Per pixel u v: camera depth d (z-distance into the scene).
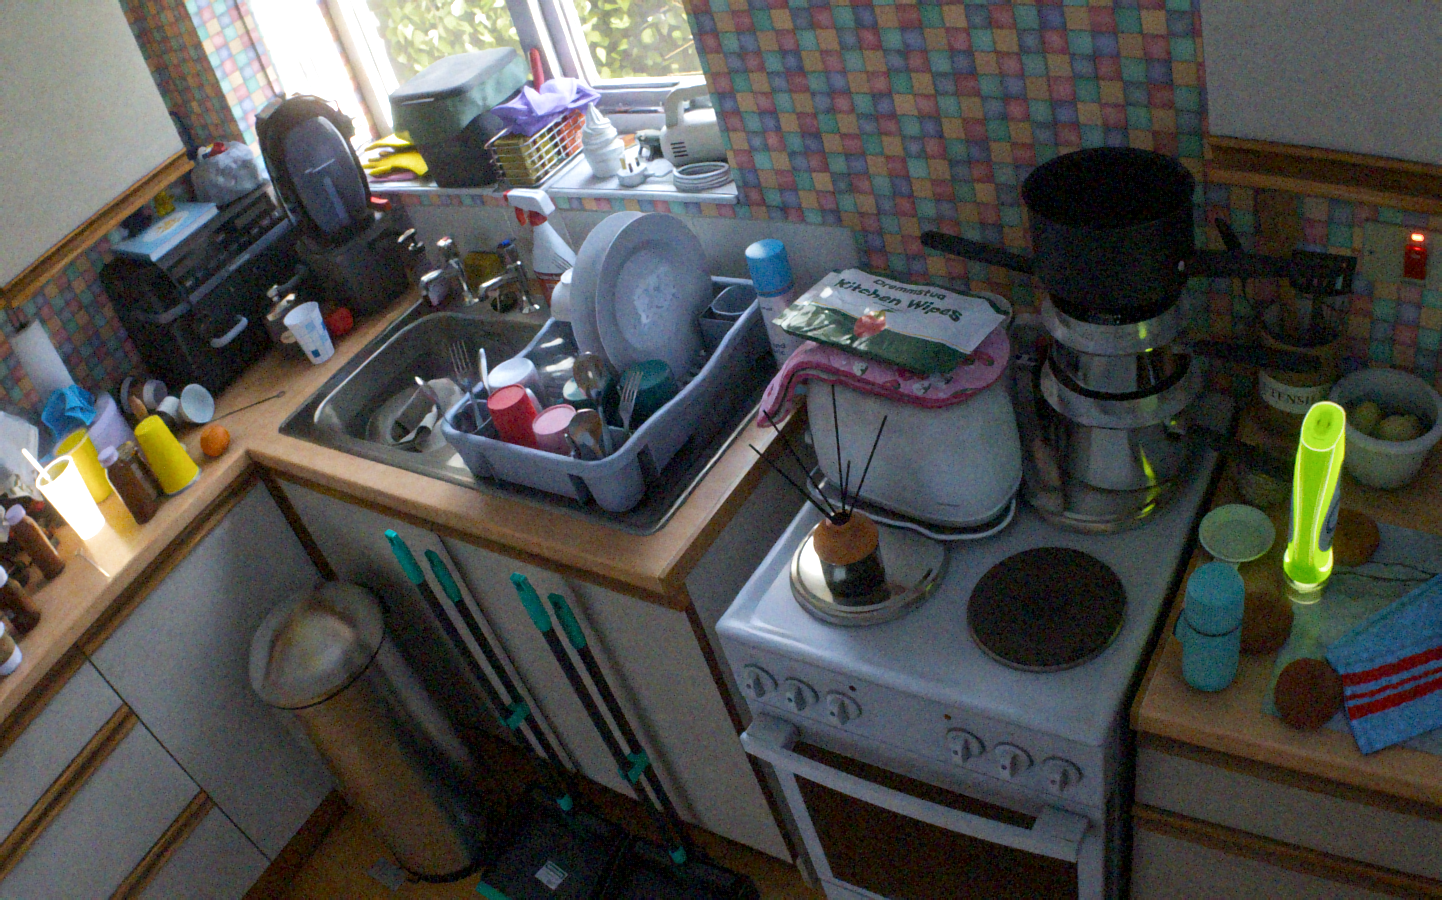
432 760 2.100
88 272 2.200
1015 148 1.456
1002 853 1.408
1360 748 1.013
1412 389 1.258
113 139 1.896
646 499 1.608
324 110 2.062
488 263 2.178
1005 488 1.373
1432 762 0.975
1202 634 1.058
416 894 2.258
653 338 1.727
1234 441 1.221
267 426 2.064
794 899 2.060
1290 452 1.280
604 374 1.527
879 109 1.531
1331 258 1.126
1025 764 1.214
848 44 1.481
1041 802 1.271
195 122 2.295
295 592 2.051
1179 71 1.247
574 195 1.970
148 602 1.912
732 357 1.710
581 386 1.530
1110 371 1.262
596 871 2.206
